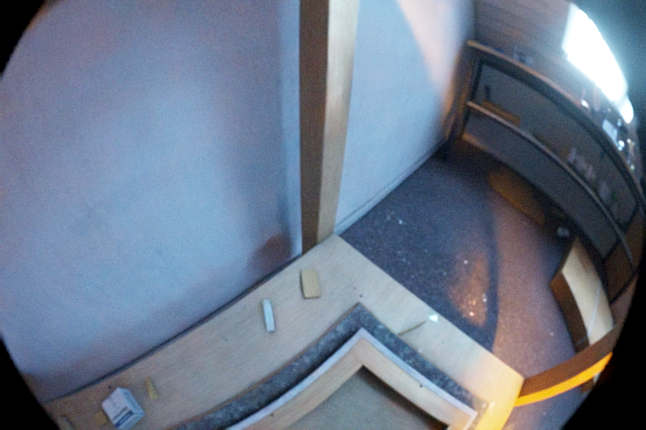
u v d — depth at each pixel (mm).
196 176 278
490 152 1376
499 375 194
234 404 209
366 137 549
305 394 220
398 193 932
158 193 244
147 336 337
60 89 74
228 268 437
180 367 243
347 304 355
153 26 122
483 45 595
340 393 232
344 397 226
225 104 251
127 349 297
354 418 198
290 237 549
